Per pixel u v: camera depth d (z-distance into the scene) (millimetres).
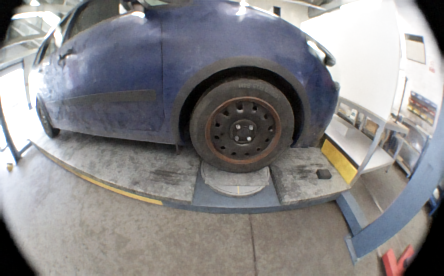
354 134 1370
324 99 593
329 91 568
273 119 684
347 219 517
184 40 478
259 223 673
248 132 719
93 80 532
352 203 559
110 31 422
